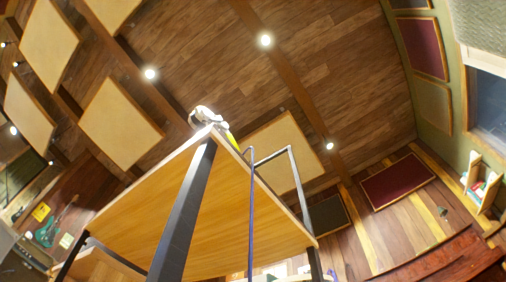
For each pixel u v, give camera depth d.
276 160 2.863
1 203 2.199
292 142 2.696
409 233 2.186
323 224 3.233
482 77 1.703
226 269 0.652
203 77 2.716
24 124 2.455
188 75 2.697
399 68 2.497
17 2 1.611
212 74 2.693
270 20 2.284
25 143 3.228
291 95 2.842
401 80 2.596
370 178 3.269
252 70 2.659
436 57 1.580
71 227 2.464
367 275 2.173
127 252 0.640
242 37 2.414
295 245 0.549
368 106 2.876
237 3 2.000
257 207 0.454
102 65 2.545
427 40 1.569
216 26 2.332
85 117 2.503
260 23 2.130
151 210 0.477
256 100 2.898
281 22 2.293
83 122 2.549
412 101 2.752
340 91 2.774
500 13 0.256
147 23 2.263
